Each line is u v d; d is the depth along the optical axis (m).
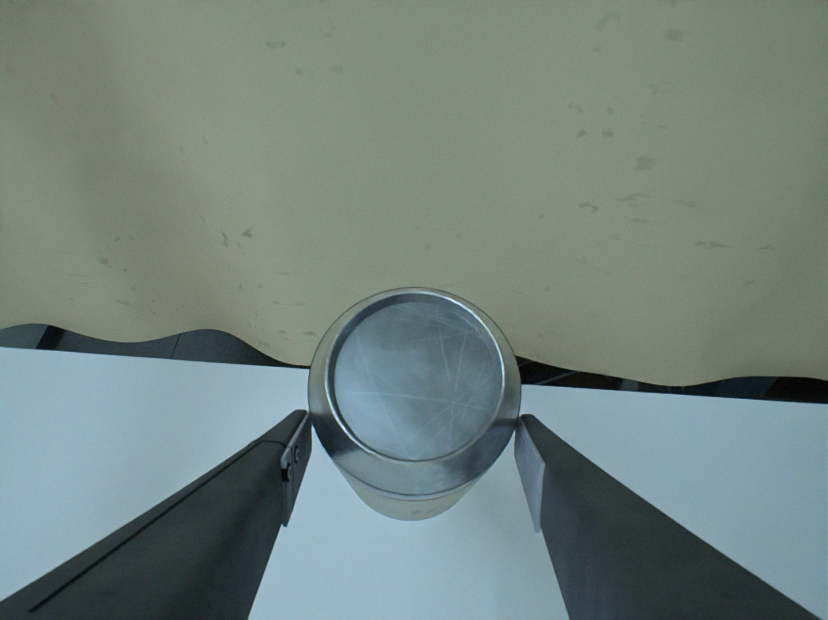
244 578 0.108
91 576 0.086
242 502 0.113
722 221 0.346
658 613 0.081
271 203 0.354
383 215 0.371
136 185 0.382
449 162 0.349
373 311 0.156
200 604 0.086
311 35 0.283
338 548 0.391
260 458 0.133
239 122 0.314
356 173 0.345
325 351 0.152
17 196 0.374
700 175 0.327
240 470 0.126
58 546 0.389
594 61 0.292
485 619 0.367
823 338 0.436
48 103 0.331
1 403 0.451
